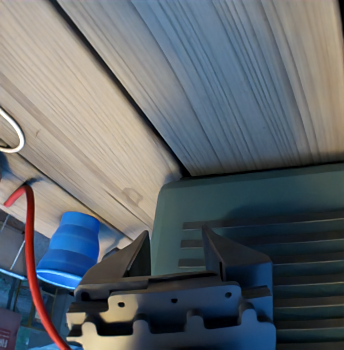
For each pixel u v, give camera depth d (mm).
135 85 216
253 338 126
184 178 303
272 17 159
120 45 188
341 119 215
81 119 253
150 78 209
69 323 133
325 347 179
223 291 130
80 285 142
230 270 147
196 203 267
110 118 248
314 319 191
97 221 418
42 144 289
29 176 344
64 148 290
